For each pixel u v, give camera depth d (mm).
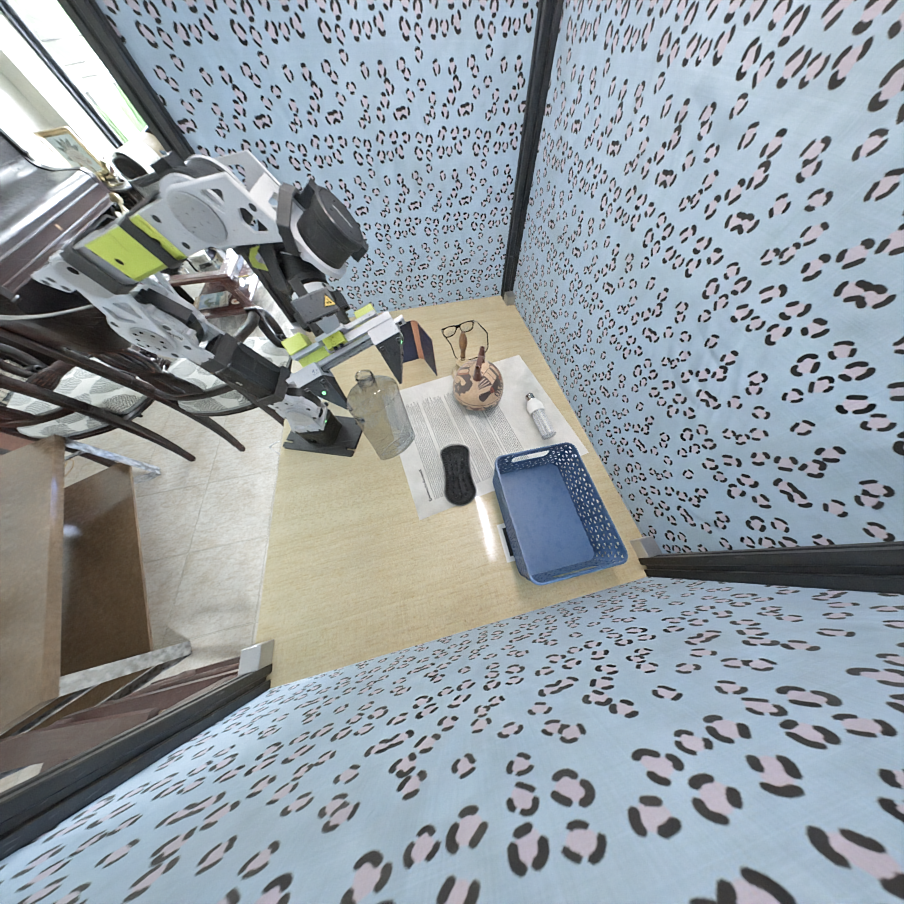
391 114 556
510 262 865
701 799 107
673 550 487
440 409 733
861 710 127
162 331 342
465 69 527
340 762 194
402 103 546
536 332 848
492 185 702
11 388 928
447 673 306
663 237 383
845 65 211
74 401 1075
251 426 1664
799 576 282
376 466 646
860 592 239
